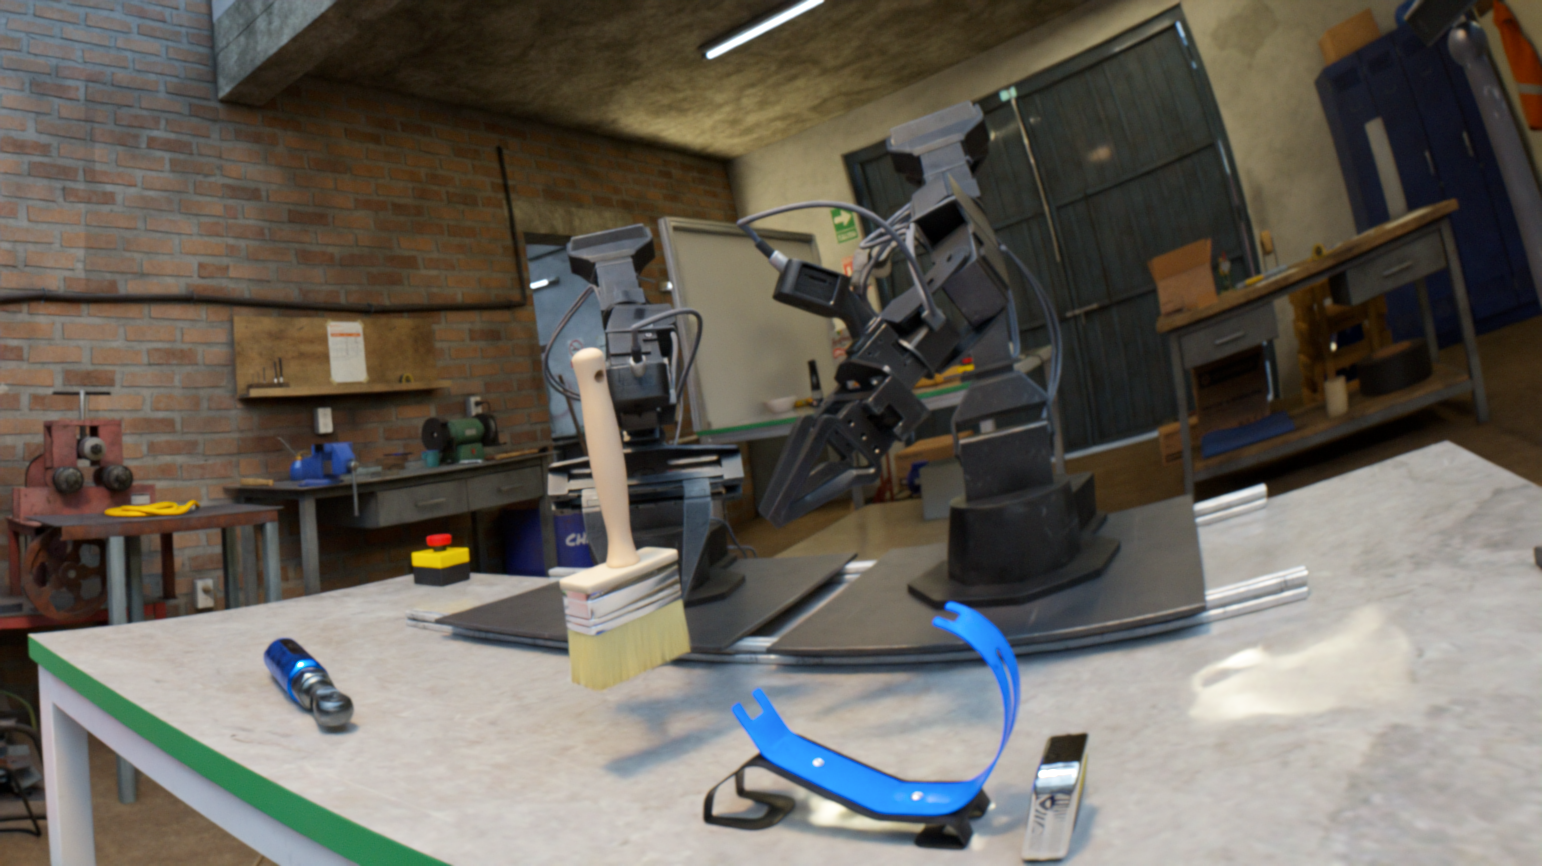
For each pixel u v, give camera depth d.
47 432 2.791
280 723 0.622
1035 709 0.269
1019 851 0.160
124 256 3.582
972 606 0.431
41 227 3.454
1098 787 0.162
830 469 0.445
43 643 0.950
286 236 4.002
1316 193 1.916
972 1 3.699
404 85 4.633
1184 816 0.100
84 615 2.263
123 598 2.098
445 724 0.573
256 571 3.199
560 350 7.796
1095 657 0.280
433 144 4.700
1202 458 1.634
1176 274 2.022
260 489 3.195
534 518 3.600
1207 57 2.744
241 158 4.045
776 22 3.843
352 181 4.317
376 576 3.552
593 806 0.377
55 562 2.298
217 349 3.622
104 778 2.048
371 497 3.076
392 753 0.525
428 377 4.058
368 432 3.817
